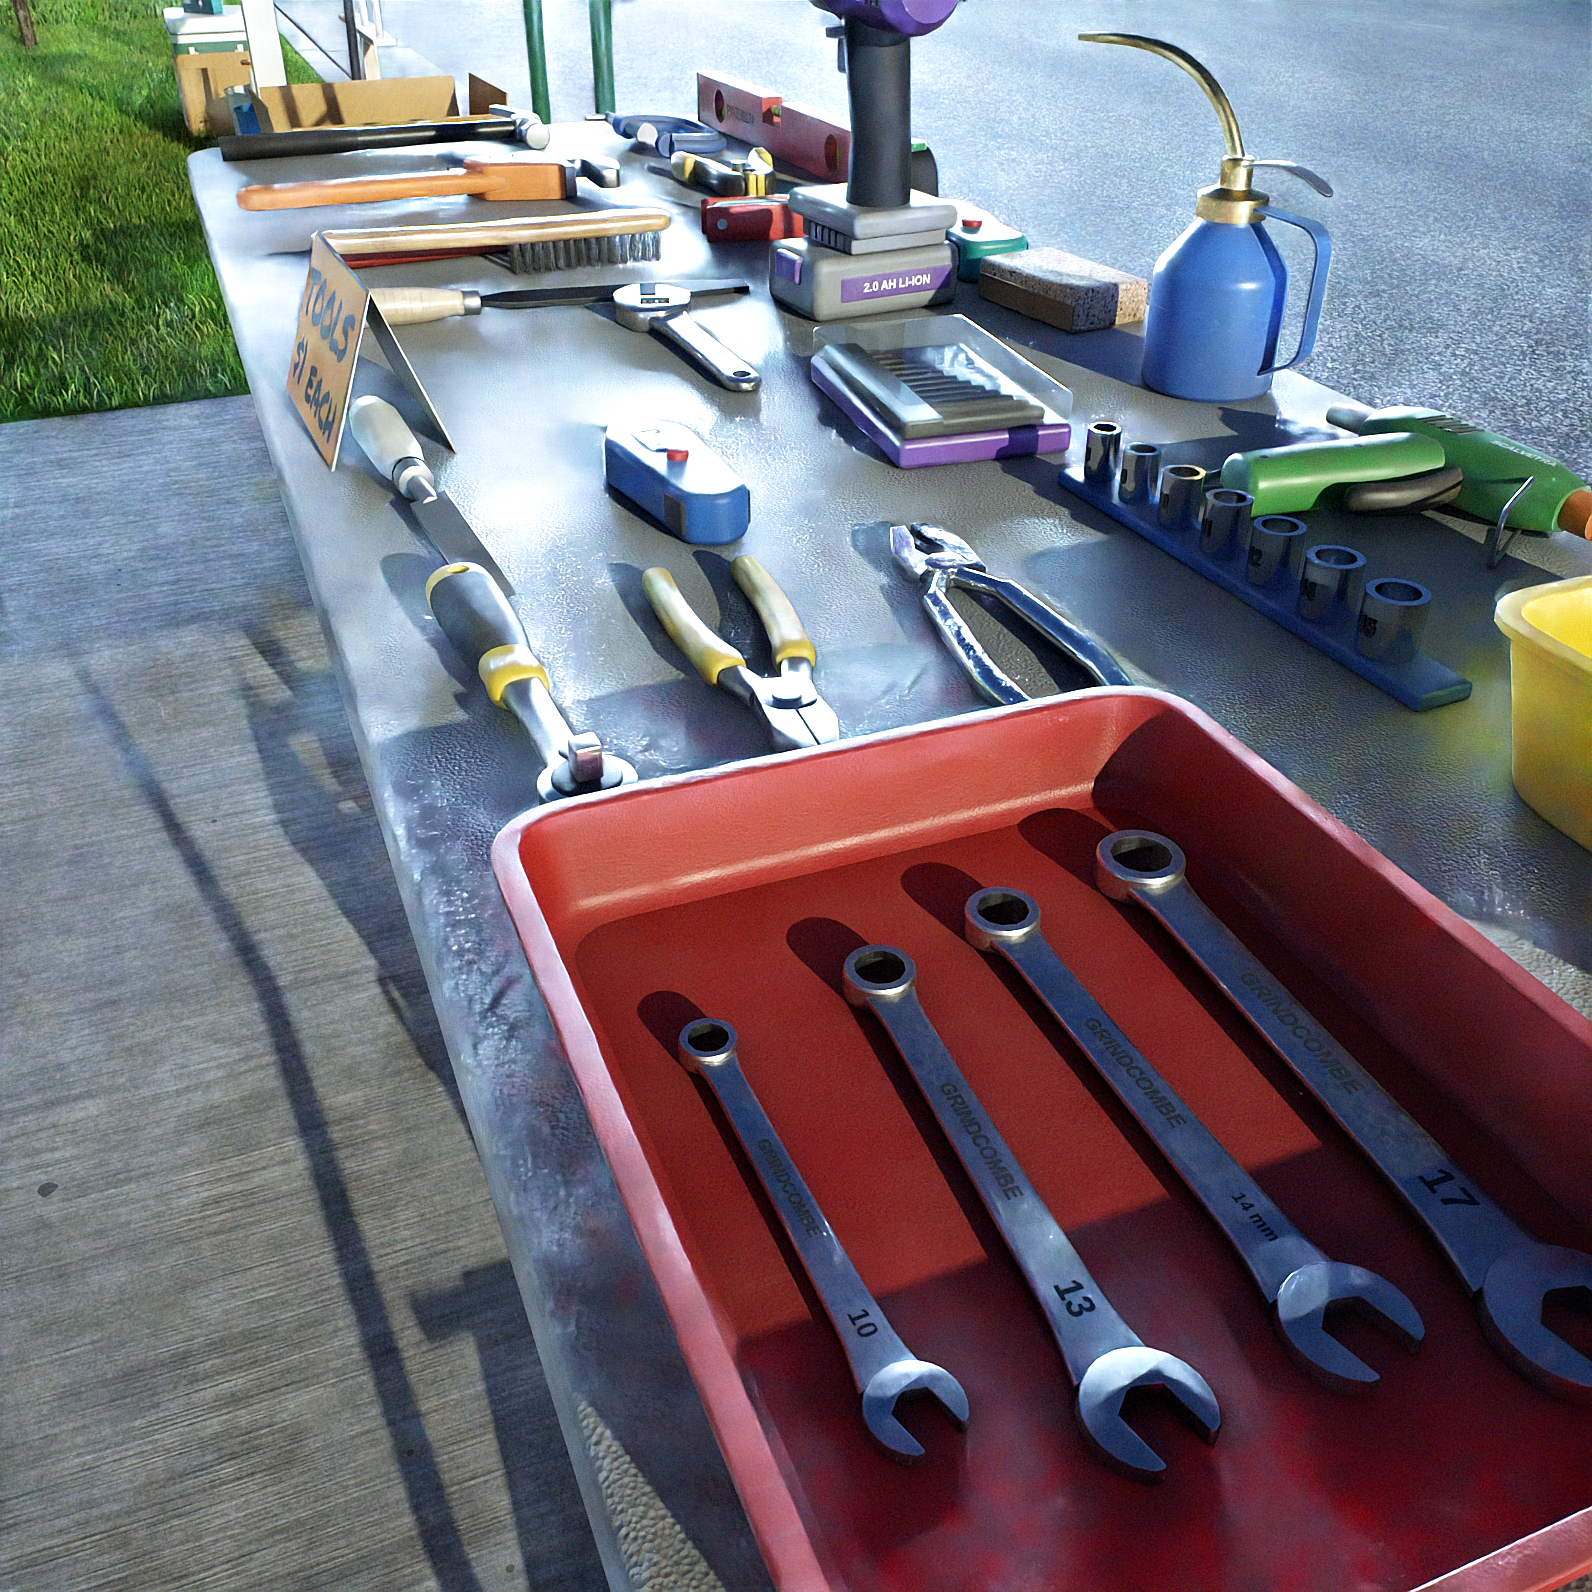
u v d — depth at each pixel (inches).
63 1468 43.81
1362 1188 14.66
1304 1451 12.30
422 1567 41.36
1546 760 19.61
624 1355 13.26
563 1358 13.29
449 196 53.66
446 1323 48.09
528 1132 15.51
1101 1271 13.83
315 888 67.60
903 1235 14.18
